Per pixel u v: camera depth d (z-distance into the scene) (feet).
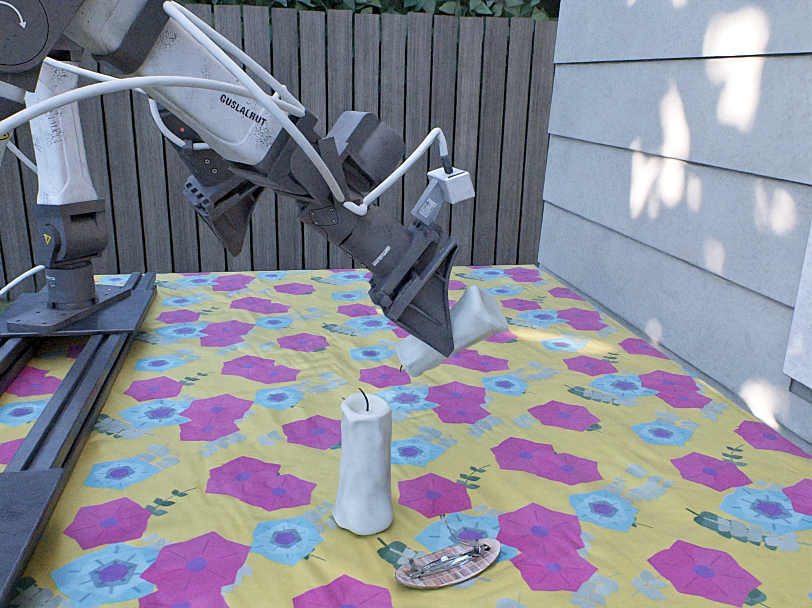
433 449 2.563
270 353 3.413
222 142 1.982
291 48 13.259
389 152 2.334
